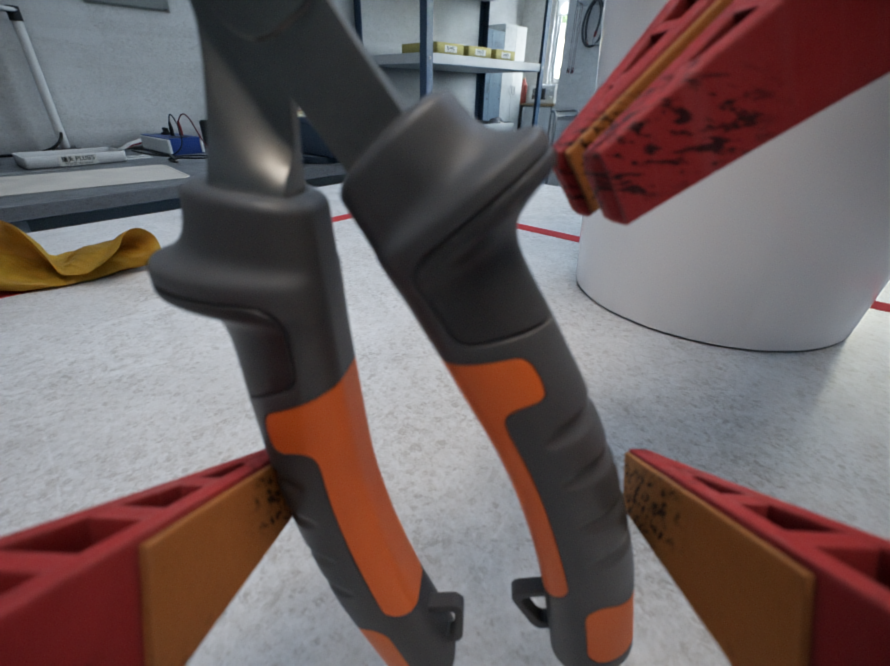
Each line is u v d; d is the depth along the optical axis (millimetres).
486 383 66
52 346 294
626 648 96
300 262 61
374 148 53
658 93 65
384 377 266
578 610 87
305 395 69
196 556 60
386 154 53
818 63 65
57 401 242
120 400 244
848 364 286
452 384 261
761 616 52
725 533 59
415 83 2101
